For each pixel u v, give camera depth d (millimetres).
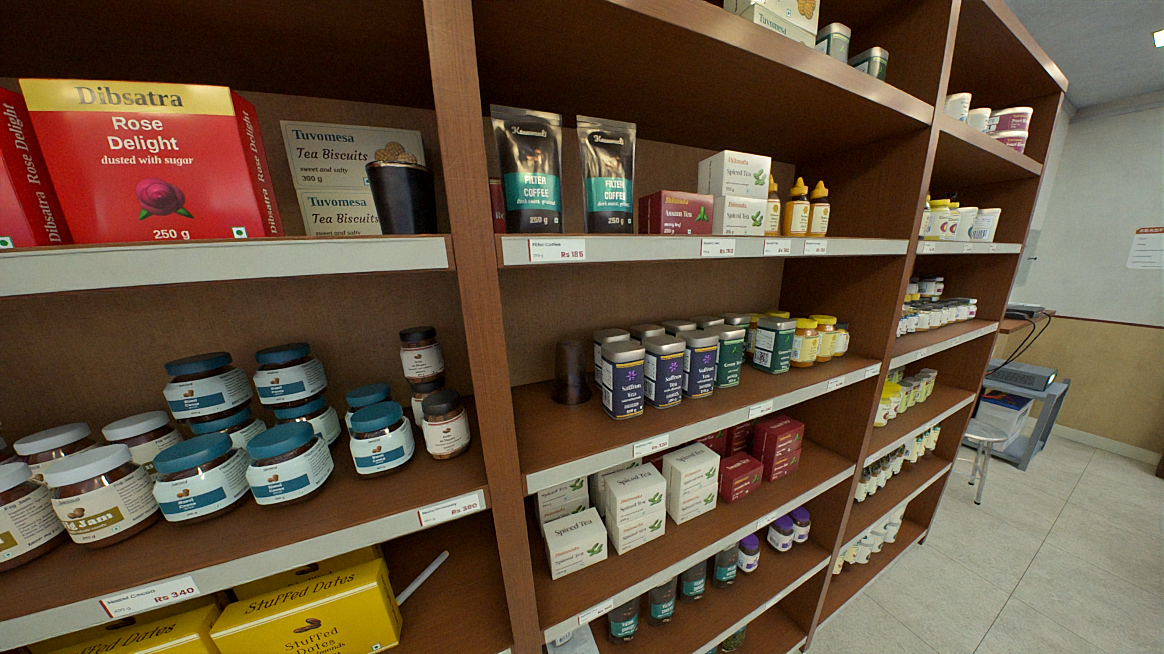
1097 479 1768
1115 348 1950
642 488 601
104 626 391
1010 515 1582
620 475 641
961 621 1129
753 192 543
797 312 962
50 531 285
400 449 407
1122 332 1915
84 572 266
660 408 563
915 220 673
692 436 522
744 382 669
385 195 373
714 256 446
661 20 338
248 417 430
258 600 399
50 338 389
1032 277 2274
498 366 353
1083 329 2073
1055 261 2156
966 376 1254
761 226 572
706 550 627
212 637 361
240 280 246
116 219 260
